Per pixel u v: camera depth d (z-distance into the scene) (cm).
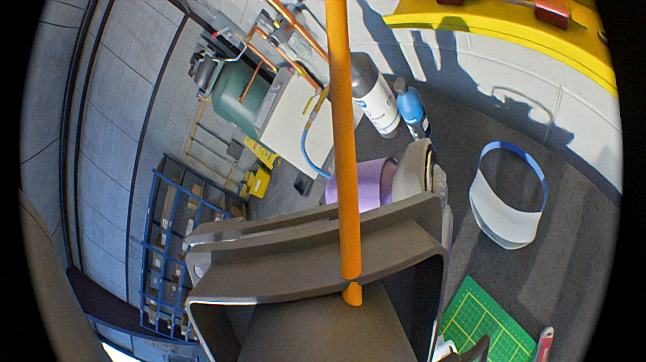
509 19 8.8
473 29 13.6
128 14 147.0
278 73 146.3
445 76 37.8
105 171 189.9
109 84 161.3
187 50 224.6
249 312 6.1
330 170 194.0
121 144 204.4
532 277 13.9
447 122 37.9
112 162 197.9
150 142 230.1
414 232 5.1
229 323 6.1
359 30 50.5
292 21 54.5
